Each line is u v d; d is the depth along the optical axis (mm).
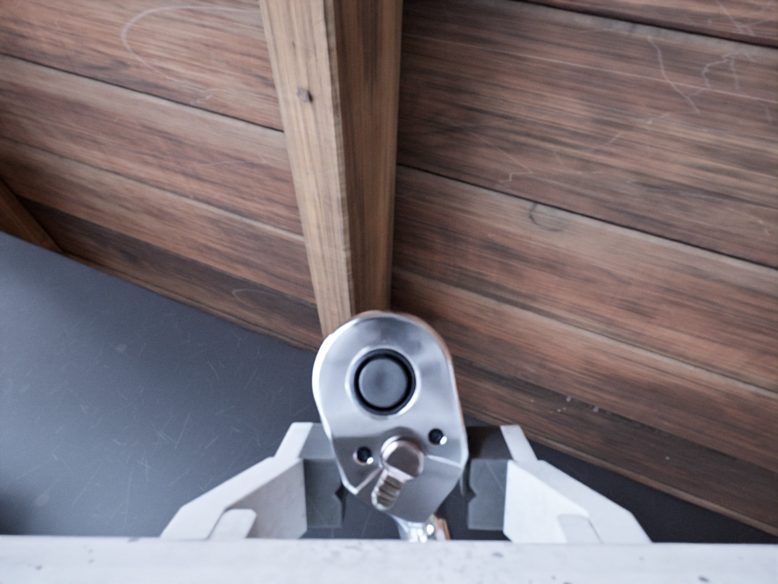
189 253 568
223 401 324
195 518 69
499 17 228
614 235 301
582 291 351
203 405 321
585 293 351
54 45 374
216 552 54
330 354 90
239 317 662
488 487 90
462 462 88
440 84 268
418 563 52
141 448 298
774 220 251
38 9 350
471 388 545
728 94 215
